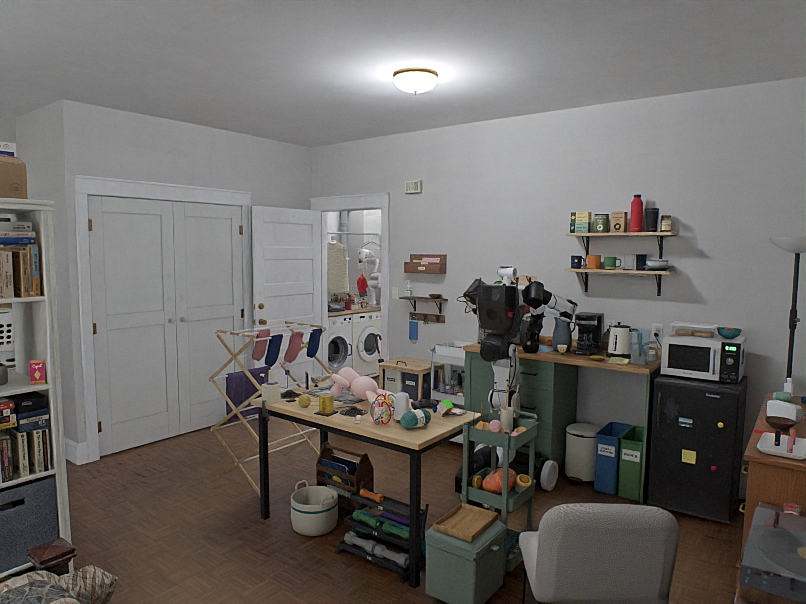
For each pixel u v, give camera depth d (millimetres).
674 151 3771
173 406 4786
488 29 2686
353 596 2614
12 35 2729
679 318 3827
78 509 3444
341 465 3435
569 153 4213
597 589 1850
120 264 4359
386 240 5317
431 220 5012
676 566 2860
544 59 3104
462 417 2986
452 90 3739
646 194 3901
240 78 3486
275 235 5388
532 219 4431
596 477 3780
